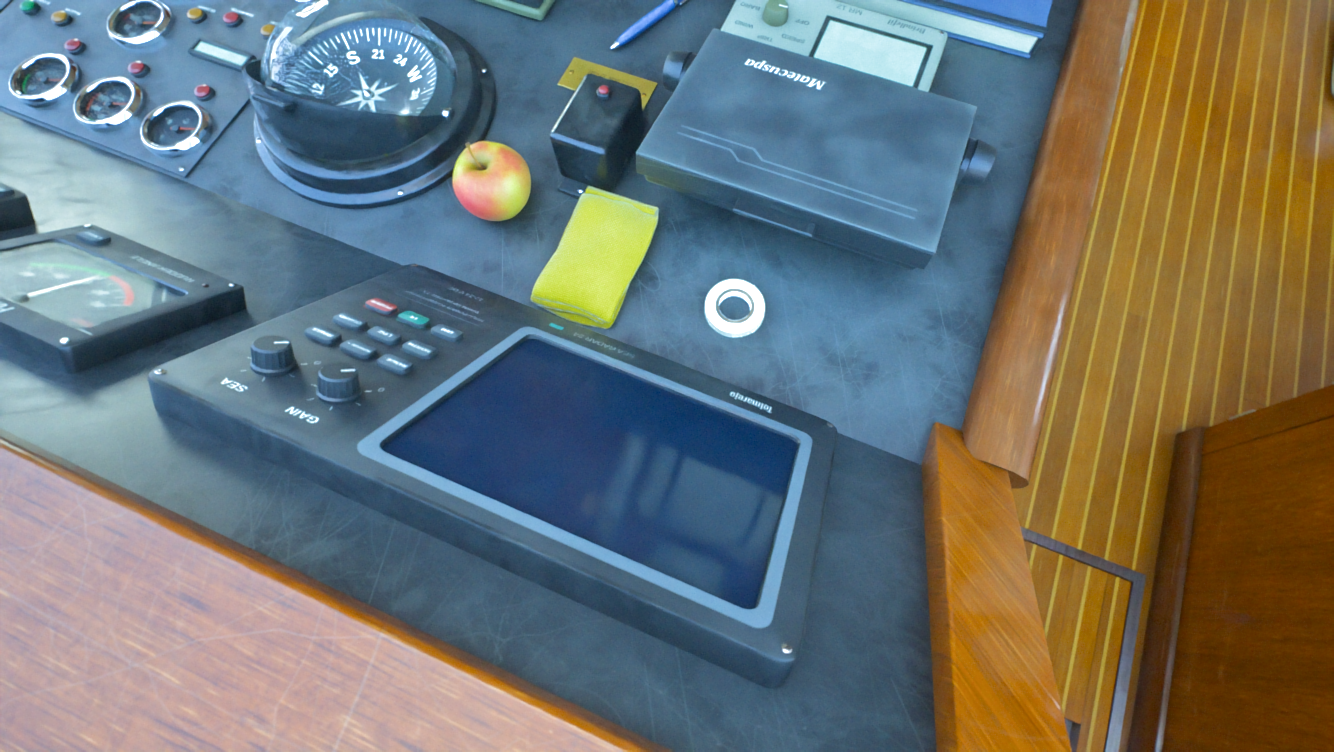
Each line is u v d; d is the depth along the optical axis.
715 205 0.484
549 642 0.259
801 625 0.274
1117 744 1.181
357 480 0.288
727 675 0.267
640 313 0.490
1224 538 1.160
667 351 0.479
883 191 0.437
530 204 0.527
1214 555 1.168
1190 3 1.831
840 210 0.428
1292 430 1.104
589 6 0.604
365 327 0.384
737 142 0.453
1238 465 1.194
